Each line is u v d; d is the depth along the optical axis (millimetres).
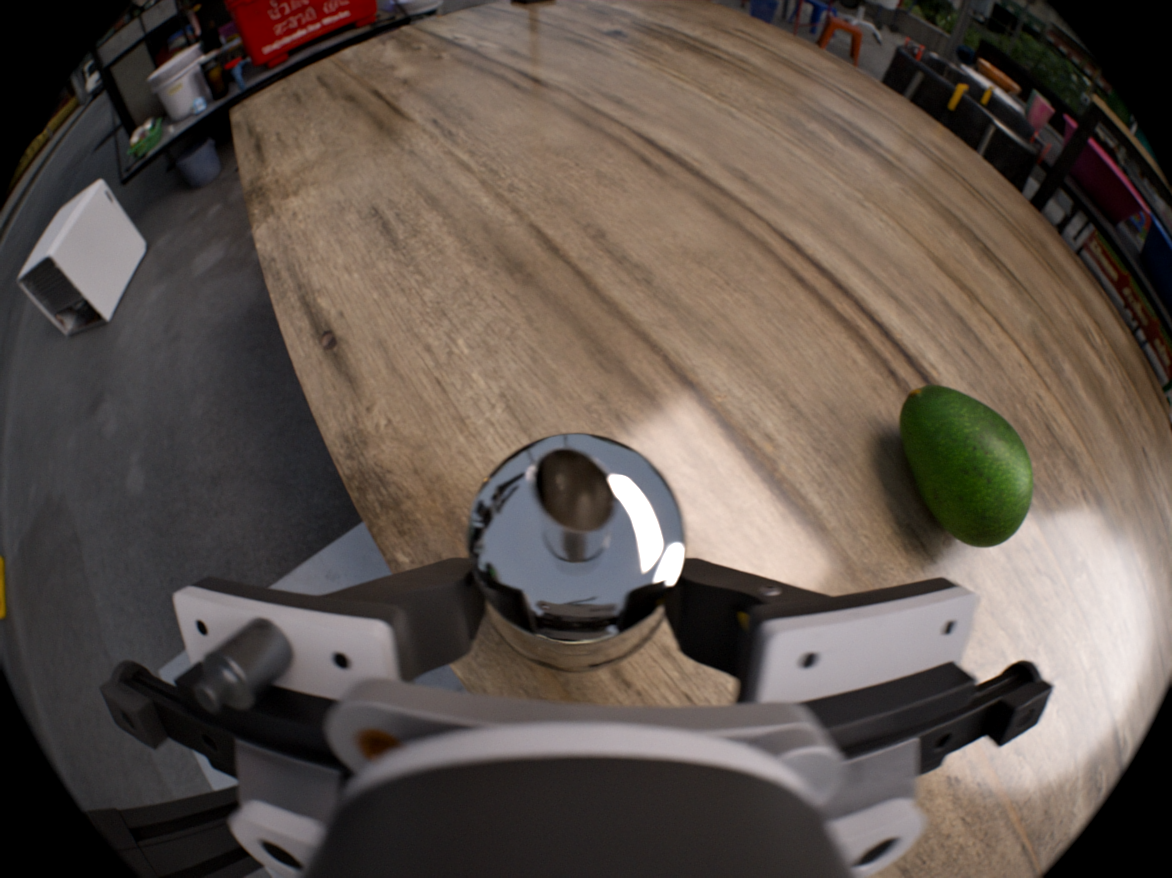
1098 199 501
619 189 320
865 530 221
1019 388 265
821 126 394
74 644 688
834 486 231
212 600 56
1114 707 148
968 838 135
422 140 352
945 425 190
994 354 277
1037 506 226
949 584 65
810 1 2305
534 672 192
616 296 276
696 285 282
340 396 245
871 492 230
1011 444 167
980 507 173
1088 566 204
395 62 450
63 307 1021
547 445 119
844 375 259
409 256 289
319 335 262
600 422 242
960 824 142
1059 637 185
